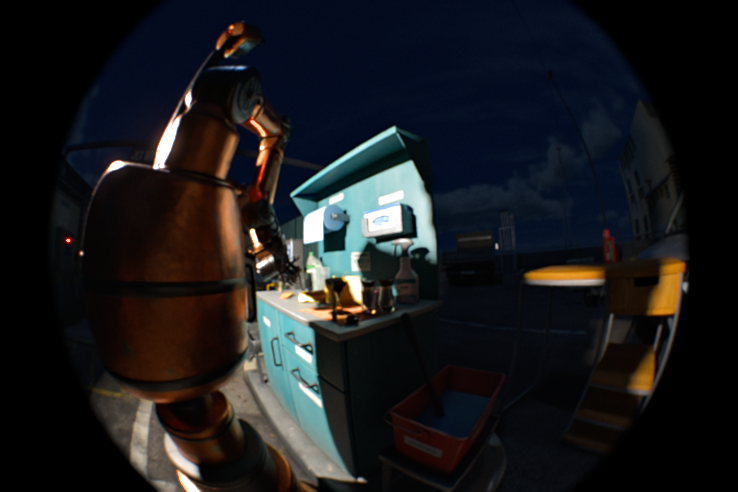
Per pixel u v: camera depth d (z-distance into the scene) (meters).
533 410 0.732
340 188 1.313
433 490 0.341
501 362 1.565
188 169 0.201
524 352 1.601
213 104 0.199
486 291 5.813
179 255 0.190
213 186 0.233
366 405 0.498
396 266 0.960
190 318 0.192
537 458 0.324
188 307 0.192
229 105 0.217
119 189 0.112
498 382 0.478
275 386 0.972
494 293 5.287
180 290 0.183
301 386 0.663
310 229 1.230
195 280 0.209
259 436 0.314
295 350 0.679
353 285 0.806
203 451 0.149
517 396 0.964
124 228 0.119
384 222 0.931
